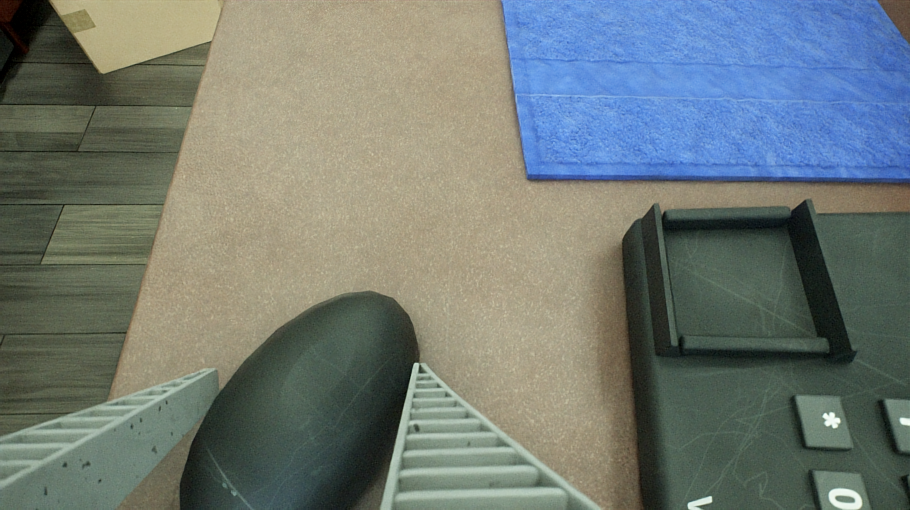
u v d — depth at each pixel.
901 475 0.149
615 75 0.282
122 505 0.167
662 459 0.165
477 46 0.293
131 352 0.193
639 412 0.184
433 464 0.102
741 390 0.170
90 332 0.948
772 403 0.166
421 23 0.300
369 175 0.242
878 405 0.160
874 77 0.297
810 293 0.180
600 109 0.268
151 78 1.281
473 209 0.236
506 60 0.289
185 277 0.210
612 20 0.307
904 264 0.180
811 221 0.184
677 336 0.178
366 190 0.238
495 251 0.226
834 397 0.161
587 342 0.207
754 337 0.170
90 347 0.934
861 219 0.192
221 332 0.199
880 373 0.164
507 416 0.190
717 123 0.269
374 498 0.174
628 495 0.179
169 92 1.261
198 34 1.328
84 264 1.017
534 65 0.282
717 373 0.175
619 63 0.288
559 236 0.232
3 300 0.967
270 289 0.210
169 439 0.146
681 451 0.165
